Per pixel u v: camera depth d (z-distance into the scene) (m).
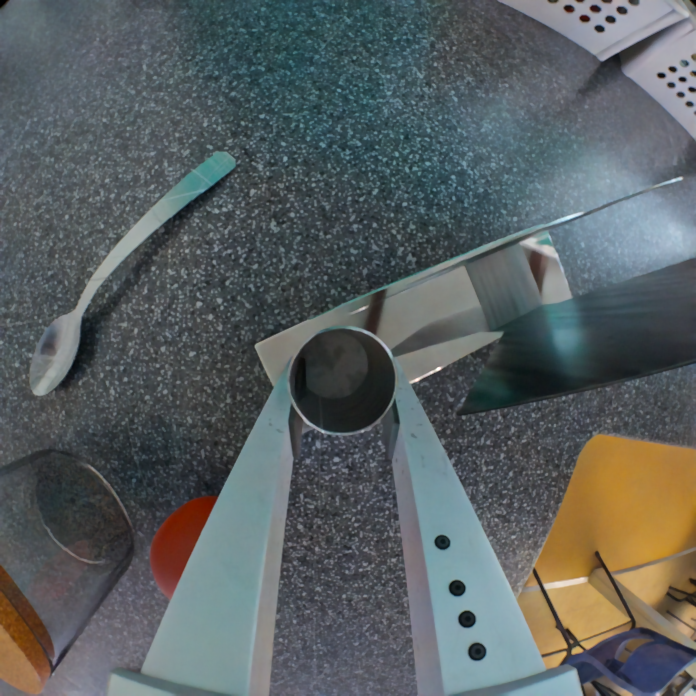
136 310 0.150
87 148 0.137
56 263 0.141
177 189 0.141
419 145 0.159
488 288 0.146
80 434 0.150
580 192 0.172
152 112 0.141
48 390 0.138
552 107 0.166
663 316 0.064
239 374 0.158
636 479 1.209
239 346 0.157
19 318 0.140
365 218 0.159
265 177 0.152
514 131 0.164
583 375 0.062
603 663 0.617
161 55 0.136
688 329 0.051
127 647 0.161
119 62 0.133
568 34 0.159
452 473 0.074
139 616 0.161
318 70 0.149
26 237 0.136
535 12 0.151
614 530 1.220
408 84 0.155
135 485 0.156
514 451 0.178
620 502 1.206
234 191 0.151
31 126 0.128
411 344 0.145
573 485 1.151
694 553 1.419
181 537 0.112
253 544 0.057
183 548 0.109
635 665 0.531
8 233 0.134
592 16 0.127
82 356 0.147
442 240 0.164
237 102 0.146
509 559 0.185
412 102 0.156
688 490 1.303
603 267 0.177
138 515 0.157
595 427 0.185
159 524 0.159
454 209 0.164
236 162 0.150
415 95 0.156
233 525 0.060
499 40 0.158
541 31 0.161
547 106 0.165
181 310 0.153
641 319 0.071
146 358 0.152
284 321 0.159
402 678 0.187
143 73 0.136
